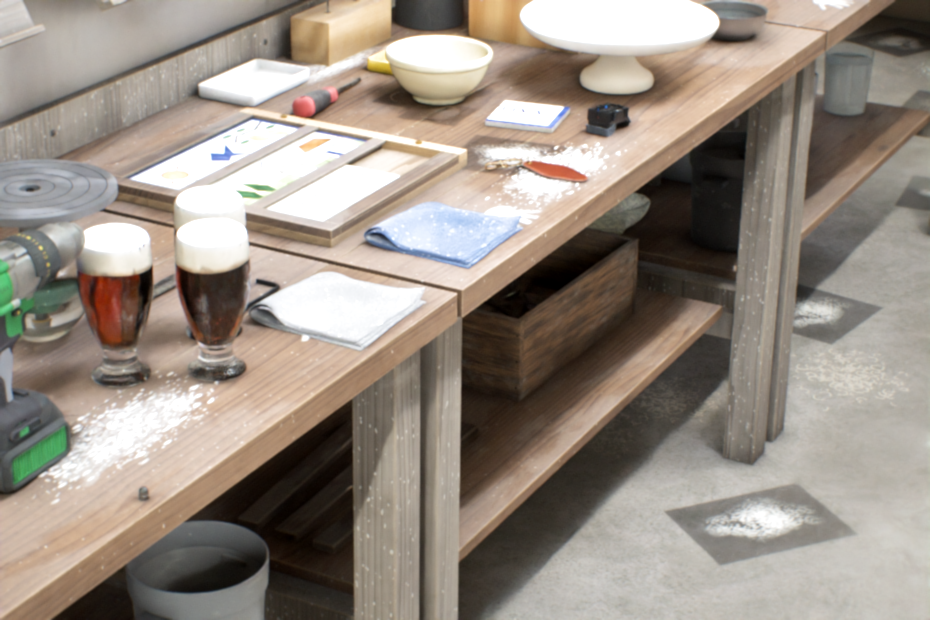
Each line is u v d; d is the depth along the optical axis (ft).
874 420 12.449
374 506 7.823
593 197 8.547
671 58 10.453
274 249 7.979
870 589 10.623
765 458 11.968
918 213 15.780
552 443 9.989
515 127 9.356
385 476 7.741
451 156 8.770
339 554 8.976
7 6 7.772
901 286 14.419
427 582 8.276
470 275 7.731
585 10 10.184
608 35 9.767
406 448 7.751
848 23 11.297
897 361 13.248
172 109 9.561
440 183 8.671
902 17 21.075
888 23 20.881
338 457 9.801
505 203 8.457
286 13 10.348
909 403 12.675
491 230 8.107
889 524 11.261
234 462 6.390
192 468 6.269
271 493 9.388
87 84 9.128
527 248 8.052
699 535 11.120
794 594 10.567
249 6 10.162
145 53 9.468
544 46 10.580
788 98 11.036
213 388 6.792
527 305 11.364
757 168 11.178
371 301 7.429
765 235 11.301
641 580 10.676
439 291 7.583
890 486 11.669
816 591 10.598
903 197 16.108
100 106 9.129
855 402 12.678
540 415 10.271
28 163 7.819
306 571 8.860
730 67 10.319
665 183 13.475
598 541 11.045
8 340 6.031
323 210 8.188
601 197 8.625
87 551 5.798
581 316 10.857
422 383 7.919
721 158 12.590
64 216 7.323
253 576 7.608
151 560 7.930
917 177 16.548
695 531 11.160
